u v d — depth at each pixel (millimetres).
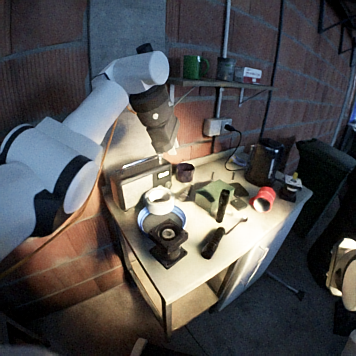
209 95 935
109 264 1150
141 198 758
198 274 549
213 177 1001
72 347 902
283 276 1442
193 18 654
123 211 755
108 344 971
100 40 514
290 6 866
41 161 191
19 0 280
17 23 327
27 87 469
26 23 347
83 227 894
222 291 964
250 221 744
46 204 180
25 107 498
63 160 202
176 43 687
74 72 542
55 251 853
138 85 338
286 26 953
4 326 533
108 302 1219
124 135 768
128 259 1111
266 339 1025
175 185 924
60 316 1061
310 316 1120
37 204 173
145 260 580
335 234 1205
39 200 174
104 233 997
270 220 752
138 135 807
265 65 1045
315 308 1167
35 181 179
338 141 3547
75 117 251
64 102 576
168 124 452
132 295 1288
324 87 1755
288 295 1293
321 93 1771
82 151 239
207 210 772
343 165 1221
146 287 1062
